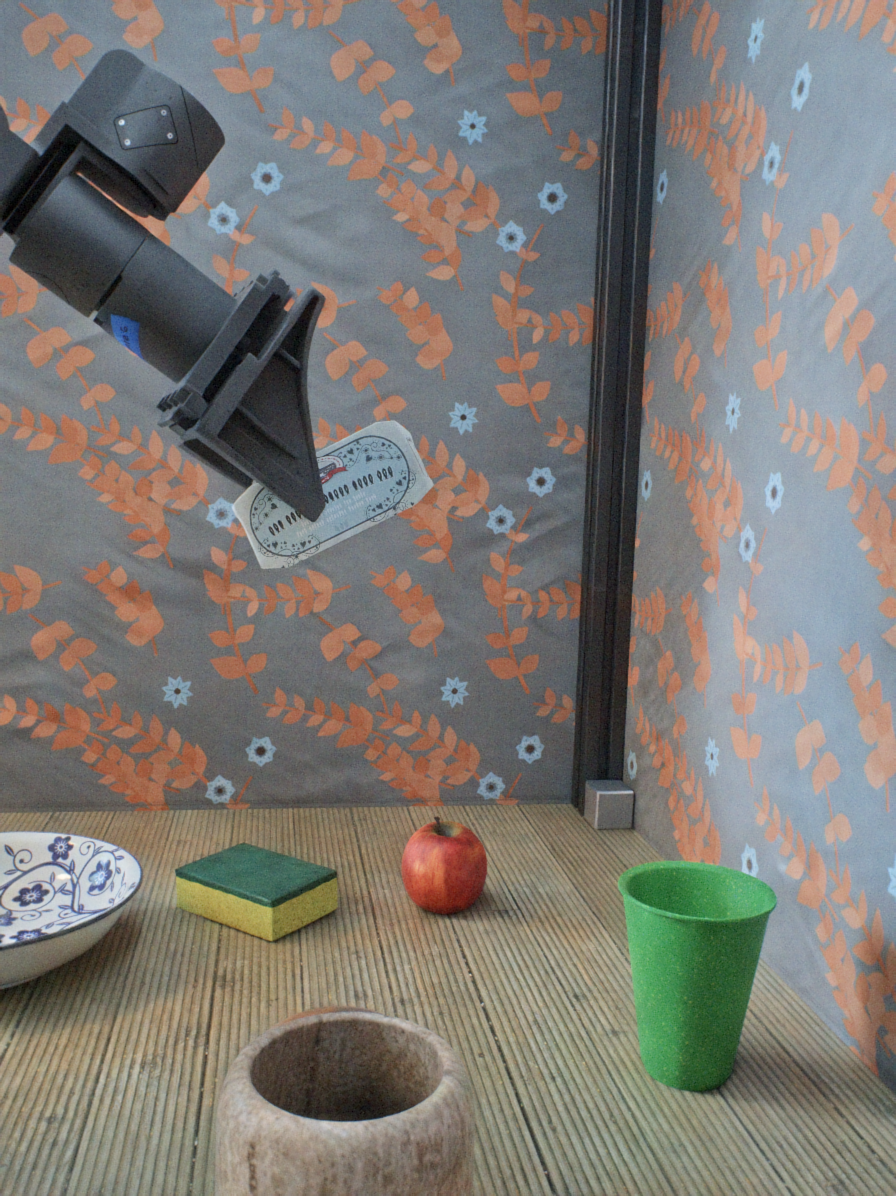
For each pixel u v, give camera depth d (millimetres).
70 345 978
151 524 1007
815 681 689
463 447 1041
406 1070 458
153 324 573
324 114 986
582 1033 650
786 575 729
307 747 1054
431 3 988
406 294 1016
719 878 634
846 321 656
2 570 993
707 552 863
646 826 996
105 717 1023
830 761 669
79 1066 599
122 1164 517
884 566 612
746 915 618
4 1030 634
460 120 1004
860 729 635
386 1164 383
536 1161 528
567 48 1010
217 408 568
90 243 554
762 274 771
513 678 1076
